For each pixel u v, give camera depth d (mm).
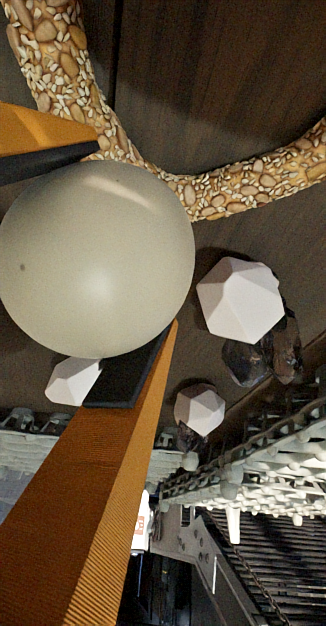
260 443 311
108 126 97
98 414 60
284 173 103
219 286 121
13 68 98
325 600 557
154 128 109
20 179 54
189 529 925
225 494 338
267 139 109
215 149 113
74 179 51
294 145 104
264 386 277
